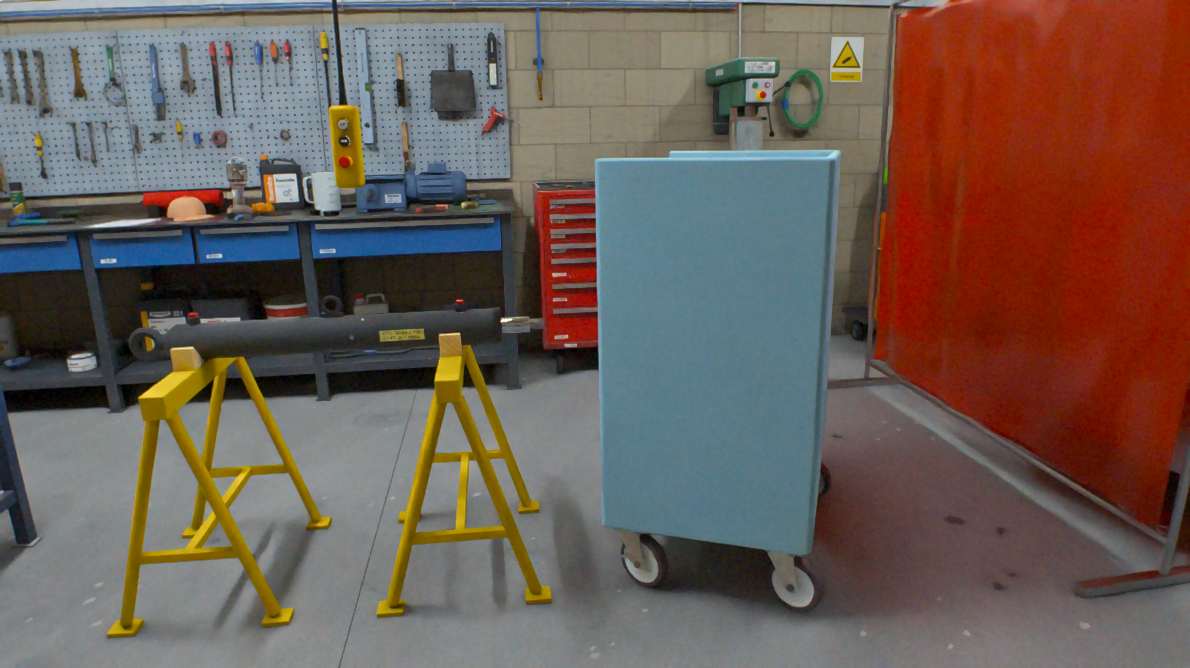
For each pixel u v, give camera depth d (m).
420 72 3.966
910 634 1.870
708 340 1.818
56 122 3.771
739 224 1.725
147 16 3.729
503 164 4.147
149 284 3.751
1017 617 1.918
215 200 3.772
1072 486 2.367
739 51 4.172
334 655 1.836
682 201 1.753
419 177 3.688
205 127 3.883
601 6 4.027
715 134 4.169
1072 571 2.111
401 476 2.835
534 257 4.323
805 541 1.868
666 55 4.140
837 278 4.615
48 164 3.816
